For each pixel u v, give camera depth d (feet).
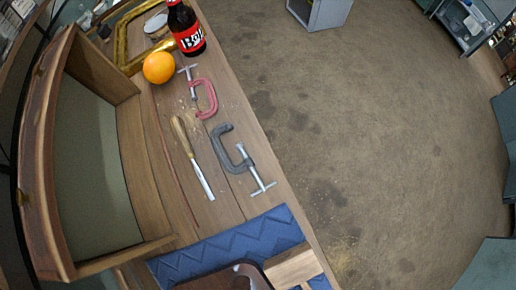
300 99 4.688
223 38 5.238
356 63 5.007
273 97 4.703
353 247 3.789
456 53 5.595
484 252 2.753
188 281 1.122
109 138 1.346
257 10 5.585
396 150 4.352
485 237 3.291
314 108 4.628
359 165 4.274
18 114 0.580
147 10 2.039
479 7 2.824
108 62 1.080
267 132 4.484
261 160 1.481
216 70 1.687
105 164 1.183
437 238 3.645
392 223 3.886
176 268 1.239
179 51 1.772
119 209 1.152
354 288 3.490
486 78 5.411
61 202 0.594
